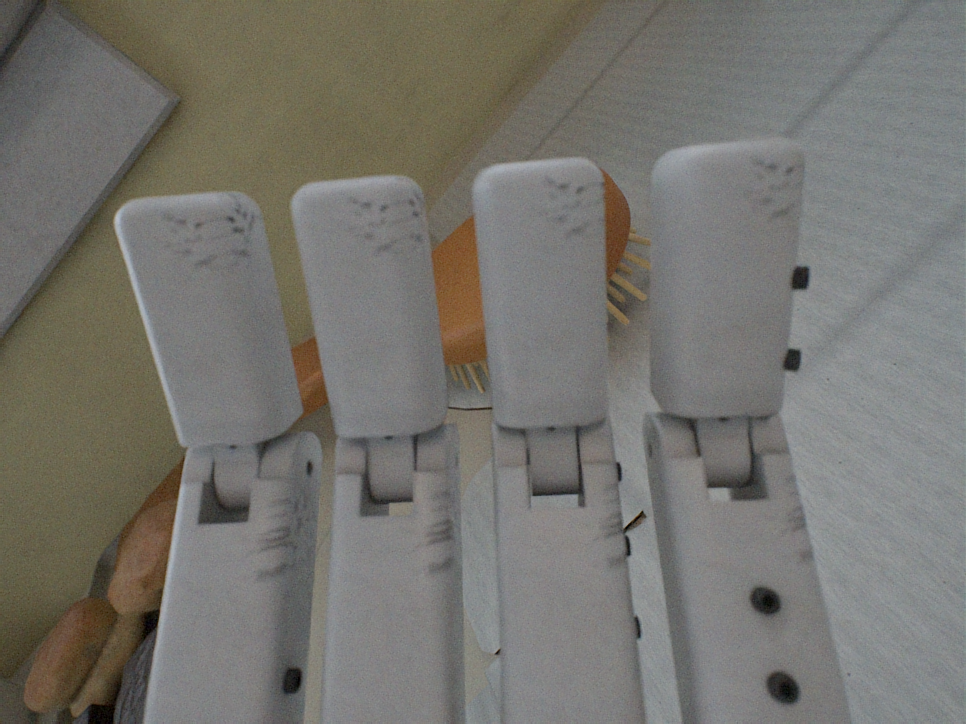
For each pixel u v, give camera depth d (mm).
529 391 60
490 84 418
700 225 54
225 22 340
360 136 401
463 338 204
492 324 59
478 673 184
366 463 67
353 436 63
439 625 59
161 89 334
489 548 204
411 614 59
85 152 334
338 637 59
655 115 270
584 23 386
